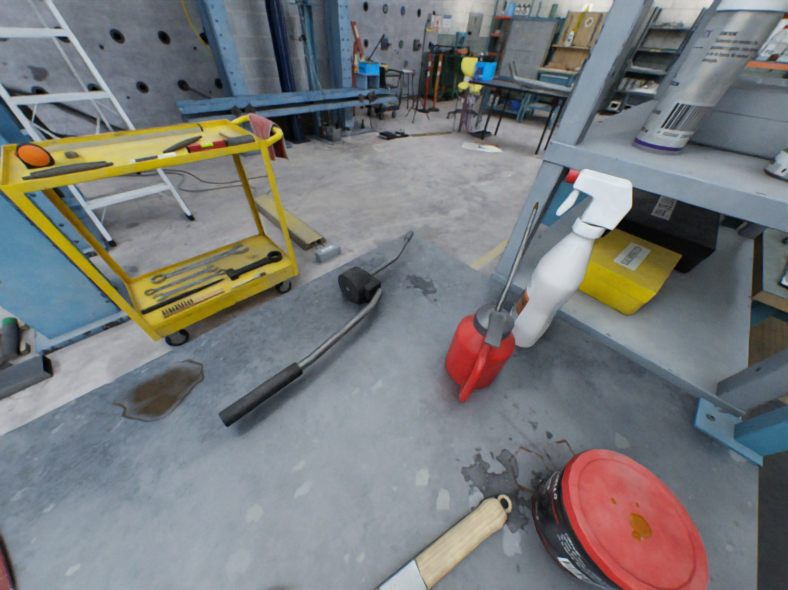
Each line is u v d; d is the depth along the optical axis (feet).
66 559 0.835
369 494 0.990
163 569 0.830
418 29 19.320
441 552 0.857
